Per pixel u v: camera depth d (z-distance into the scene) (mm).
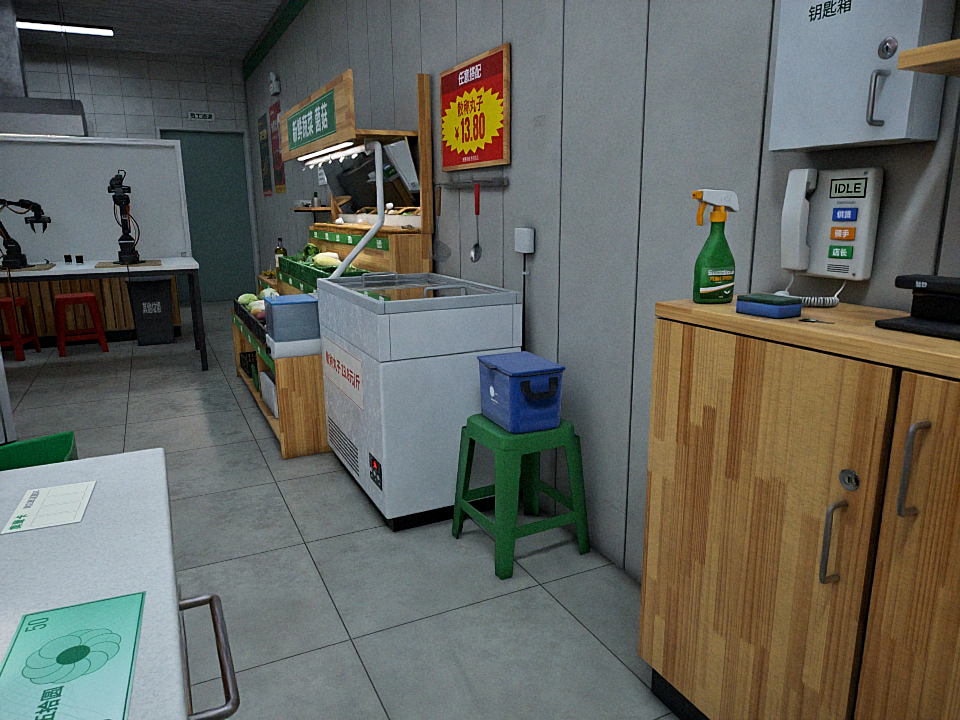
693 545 1367
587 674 1678
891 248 1261
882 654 1016
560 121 2195
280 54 6068
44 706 342
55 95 7303
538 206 2375
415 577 2125
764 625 1220
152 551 497
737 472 1238
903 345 943
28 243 4966
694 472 1341
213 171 8205
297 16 5322
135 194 5201
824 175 1317
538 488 2481
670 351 1366
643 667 1701
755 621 1238
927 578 941
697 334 1292
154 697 348
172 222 5351
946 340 974
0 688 355
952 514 901
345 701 1595
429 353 2320
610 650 1767
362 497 2714
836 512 1060
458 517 2349
